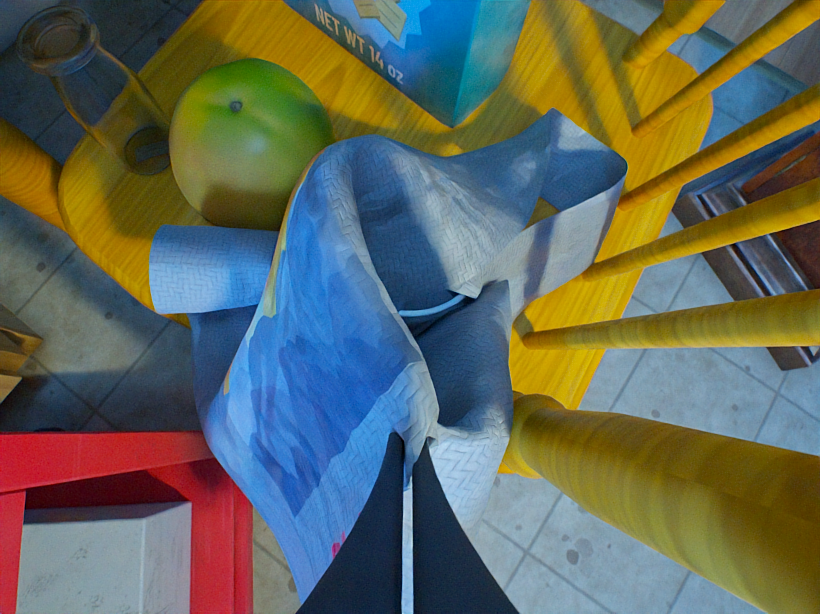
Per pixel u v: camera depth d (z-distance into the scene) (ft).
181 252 0.677
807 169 2.012
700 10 0.973
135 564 1.258
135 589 1.243
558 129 1.040
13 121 2.780
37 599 1.230
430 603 0.231
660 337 0.598
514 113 1.139
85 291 2.527
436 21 0.870
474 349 0.553
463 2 0.791
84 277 2.546
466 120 1.131
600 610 2.196
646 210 1.082
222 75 0.790
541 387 0.977
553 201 1.078
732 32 3.057
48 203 1.281
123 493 1.610
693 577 2.237
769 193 2.232
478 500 0.448
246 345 0.632
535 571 2.234
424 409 0.352
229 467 0.791
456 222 0.641
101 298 2.519
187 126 0.778
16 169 1.137
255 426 0.642
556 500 2.315
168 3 3.016
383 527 0.280
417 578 0.250
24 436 0.654
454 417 0.461
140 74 1.149
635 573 2.238
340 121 1.123
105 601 1.234
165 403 2.391
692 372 2.486
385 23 0.979
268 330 0.561
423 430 0.347
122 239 1.039
